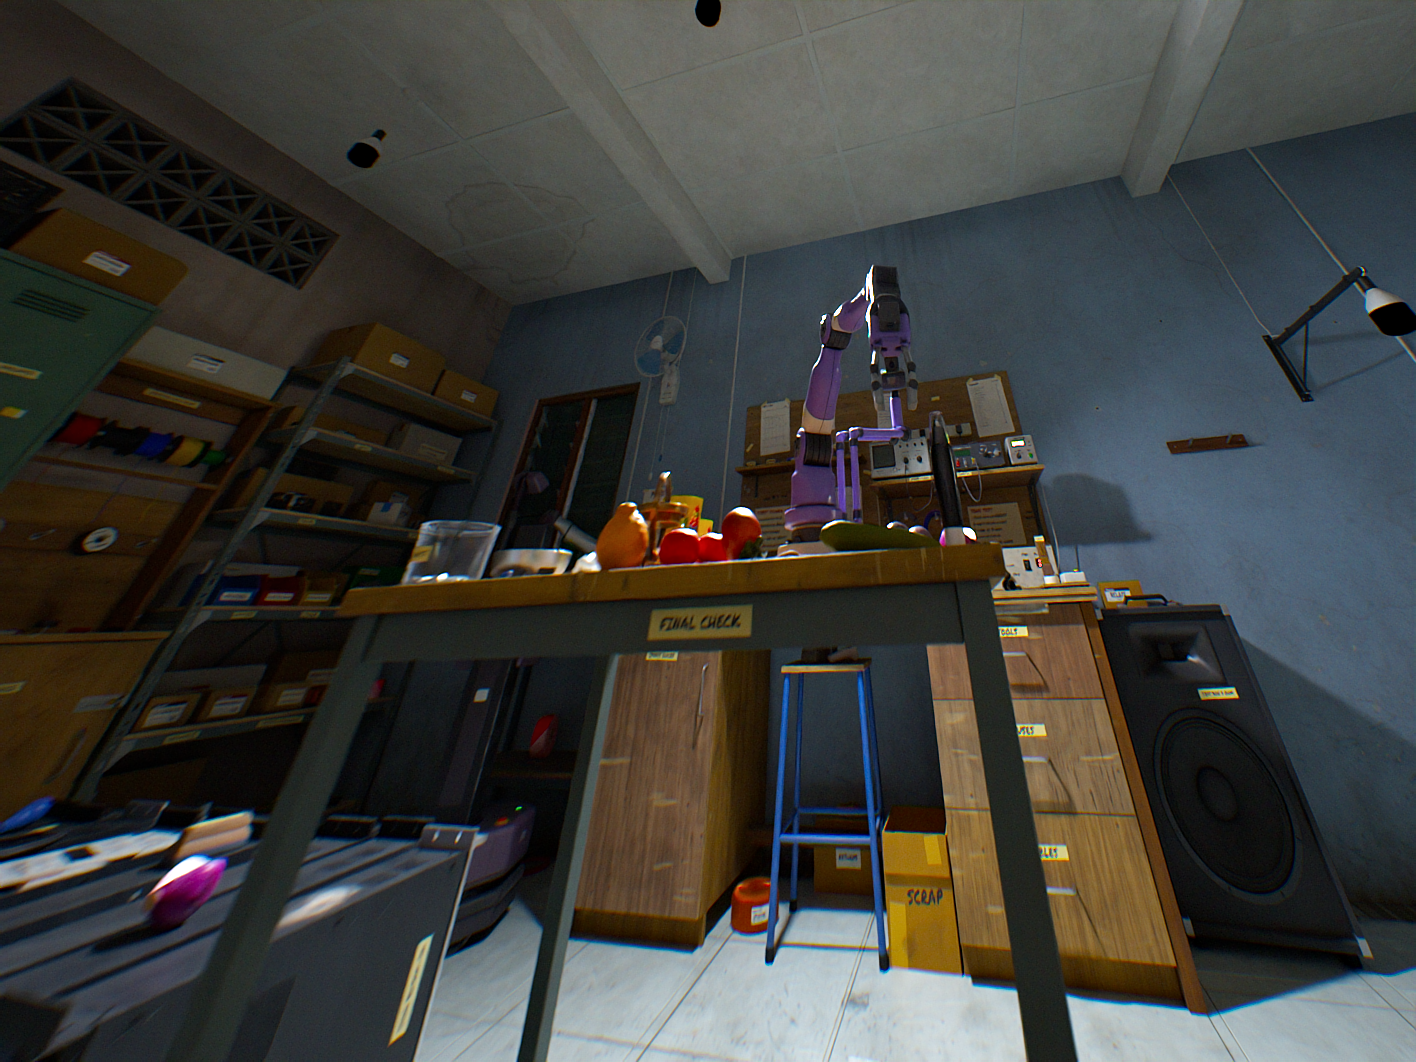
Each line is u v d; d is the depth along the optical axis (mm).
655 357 3334
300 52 2503
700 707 1781
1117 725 1493
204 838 898
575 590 555
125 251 2100
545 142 3021
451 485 3578
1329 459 2244
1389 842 1642
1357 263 2675
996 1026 1181
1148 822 1373
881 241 3710
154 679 1976
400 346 3118
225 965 468
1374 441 2234
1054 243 3277
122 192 2386
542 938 805
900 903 1452
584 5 2365
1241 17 2525
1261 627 2007
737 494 2937
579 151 3088
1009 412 2738
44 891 814
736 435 3154
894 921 1435
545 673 2684
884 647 2323
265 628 2609
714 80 2717
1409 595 1940
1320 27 2592
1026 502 2473
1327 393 2386
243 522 2292
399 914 765
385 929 746
